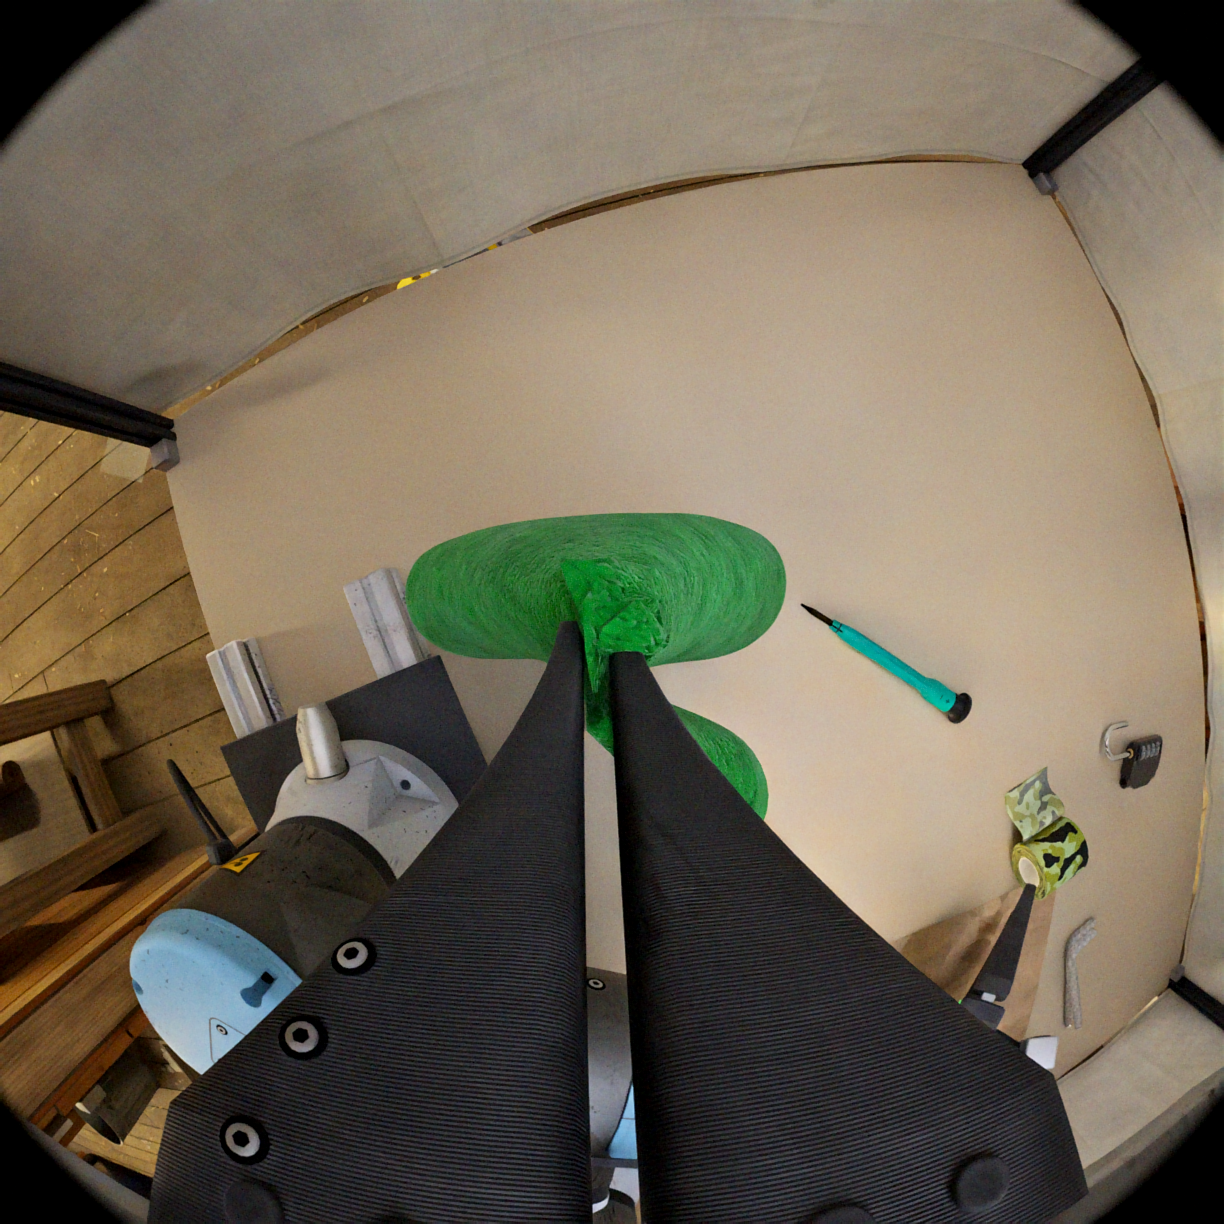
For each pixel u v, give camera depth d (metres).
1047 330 0.369
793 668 0.384
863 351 0.369
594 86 0.230
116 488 1.227
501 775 0.060
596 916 0.395
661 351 0.367
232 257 0.249
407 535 0.372
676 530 0.155
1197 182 0.181
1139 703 0.397
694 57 0.219
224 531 0.367
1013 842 0.402
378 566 0.373
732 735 0.133
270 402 0.361
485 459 0.369
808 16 0.181
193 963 0.142
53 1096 0.348
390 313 0.359
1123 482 0.381
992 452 0.376
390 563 0.373
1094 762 0.399
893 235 0.362
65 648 1.255
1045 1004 0.422
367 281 0.346
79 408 0.245
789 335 0.367
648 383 0.368
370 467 0.368
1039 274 0.365
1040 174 0.340
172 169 0.159
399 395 0.364
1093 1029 0.434
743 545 0.217
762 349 0.368
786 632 0.382
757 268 0.363
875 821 0.395
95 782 1.117
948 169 0.356
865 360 0.370
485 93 0.208
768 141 0.314
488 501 0.372
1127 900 0.416
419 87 0.183
